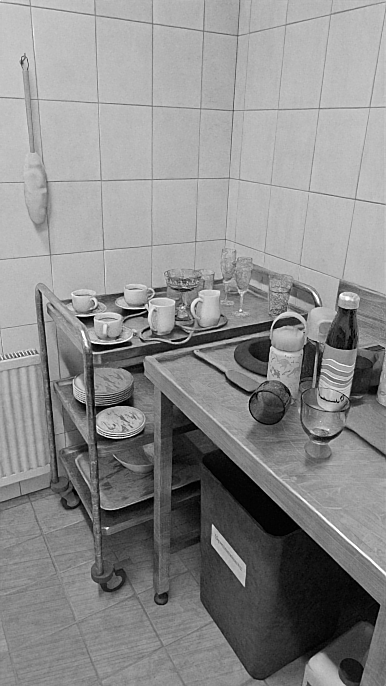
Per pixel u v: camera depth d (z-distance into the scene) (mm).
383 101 1348
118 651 1471
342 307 1006
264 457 908
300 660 1464
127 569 1745
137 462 1840
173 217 1964
